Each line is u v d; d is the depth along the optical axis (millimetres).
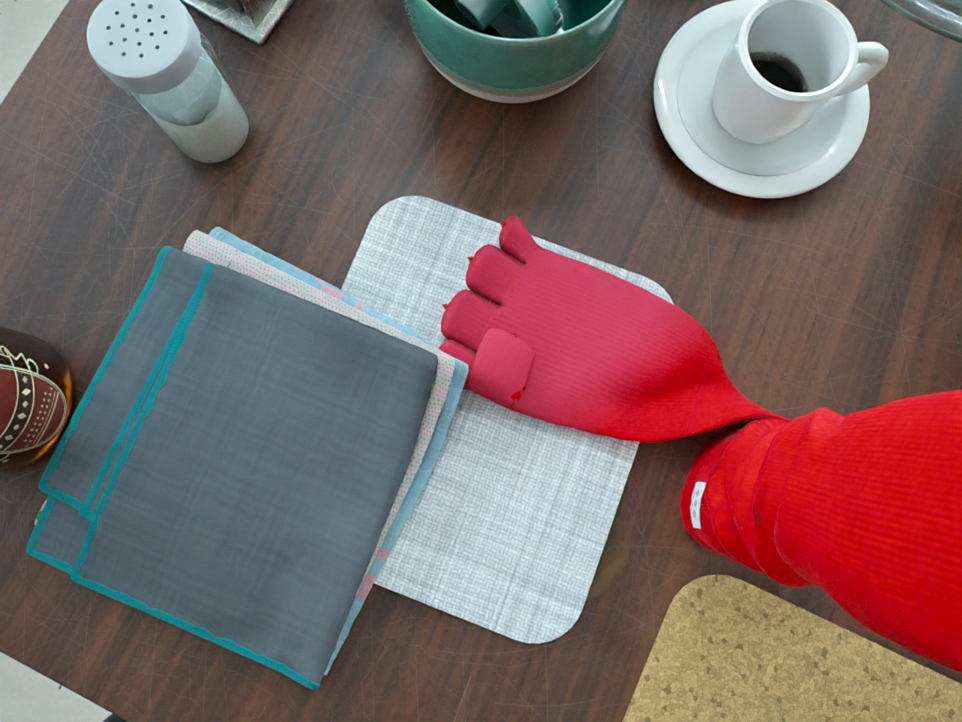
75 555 337
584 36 308
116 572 334
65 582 339
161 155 376
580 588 338
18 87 383
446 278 364
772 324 362
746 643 333
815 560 212
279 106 381
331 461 335
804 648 332
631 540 344
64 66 385
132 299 363
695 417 333
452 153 377
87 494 339
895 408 210
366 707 330
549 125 380
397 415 332
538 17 313
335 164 376
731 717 327
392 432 332
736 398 338
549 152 377
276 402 340
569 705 331
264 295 348
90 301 363
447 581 338
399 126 380
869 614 184
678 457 350
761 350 360
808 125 376
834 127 371
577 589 338
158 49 290
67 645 334
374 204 372
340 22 390
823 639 333
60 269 365
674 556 342
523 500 345
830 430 235
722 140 375
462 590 338
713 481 302
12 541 342
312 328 345
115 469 336
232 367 343
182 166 375
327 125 380
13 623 336
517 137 379
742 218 372
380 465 331
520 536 342
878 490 194
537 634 334
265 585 327
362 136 379
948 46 389
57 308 362
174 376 343
